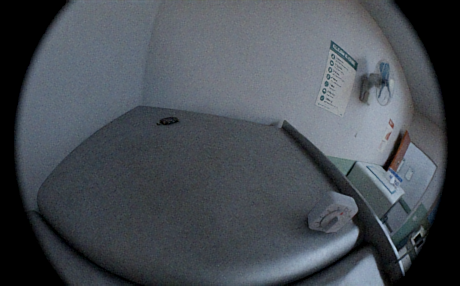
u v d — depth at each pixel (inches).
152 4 11.18
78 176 5.18
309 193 9.87
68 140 6.21
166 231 5.23
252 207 7.87
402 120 30.63
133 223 4.87
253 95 23.92
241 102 24.41
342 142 31.53
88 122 9.06
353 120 28.18
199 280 3.68
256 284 3.97
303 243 5.75
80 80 6.24
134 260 3.35
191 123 17.26
